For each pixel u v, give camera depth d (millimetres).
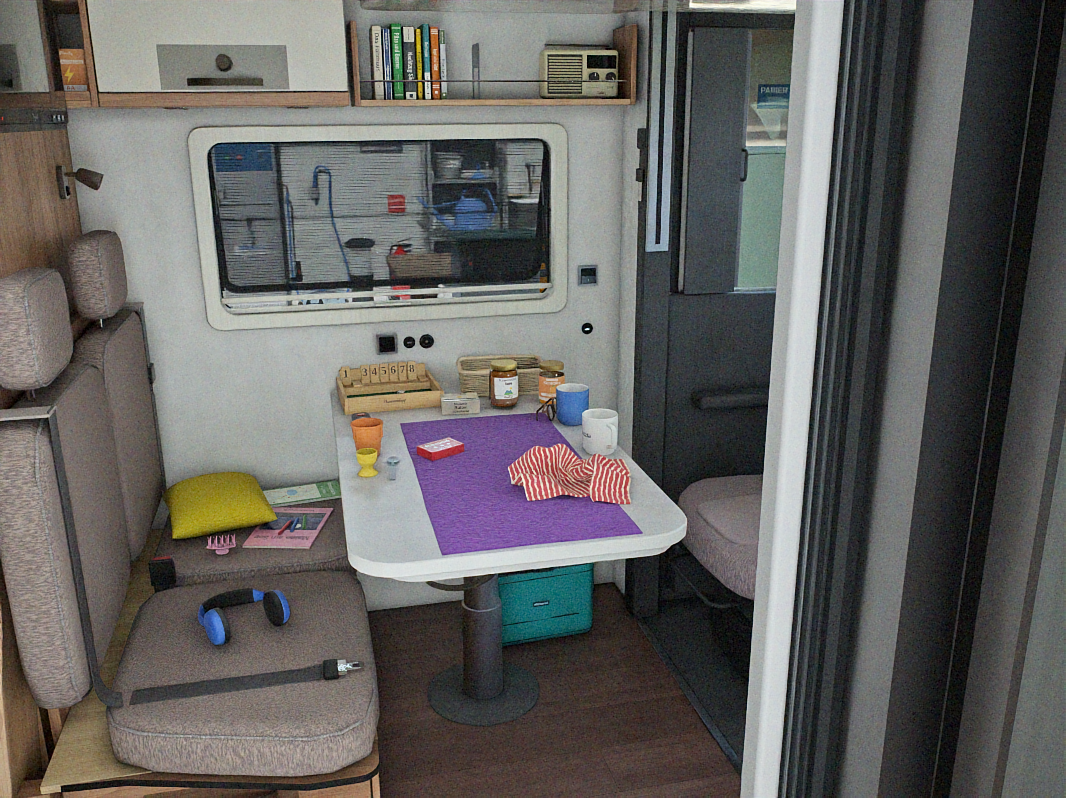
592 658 2673
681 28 2472
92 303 2119
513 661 2661
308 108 2284
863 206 465
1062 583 408
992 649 438
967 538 462
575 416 2311
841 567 500
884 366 463
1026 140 414
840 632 509
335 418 2400
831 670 518
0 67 1489
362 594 2134
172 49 2086
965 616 484
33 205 2024
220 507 2399
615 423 2108
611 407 2930
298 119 2485
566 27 2574
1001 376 447
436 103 2396
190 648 1901
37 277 1611
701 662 2649
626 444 2870
